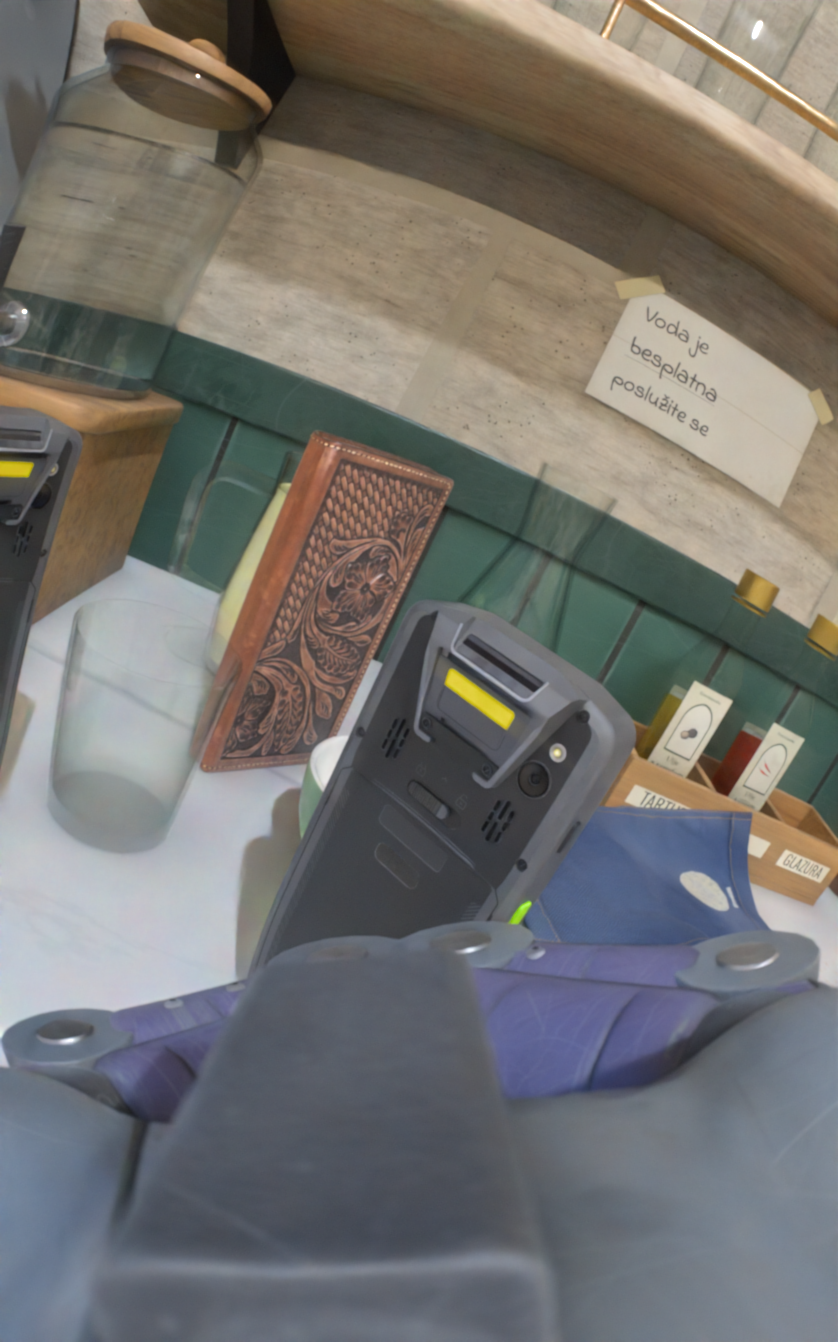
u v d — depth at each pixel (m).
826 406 0.580
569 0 0.448
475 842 0.205
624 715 0.194
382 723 0.222
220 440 0.615
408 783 0.217
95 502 0.475
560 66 0.332
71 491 0.424
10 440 0.195
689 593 0.648
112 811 0.336
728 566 0.648
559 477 0.624
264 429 0.611
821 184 0.340
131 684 0.448
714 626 0.659
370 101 0.490
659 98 0.327
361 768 0.227
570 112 0.395
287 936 0.250
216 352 0.579
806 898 0.592
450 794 0.209
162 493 0.632
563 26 0.312
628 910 0.455
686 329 0.566
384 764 0.222
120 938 0.270
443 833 0.211
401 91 0.460
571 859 0.487
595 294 0.563
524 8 0.309
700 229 0.516
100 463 0.451
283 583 0.364
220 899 0.319
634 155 0.425
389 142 0.509
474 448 0.609
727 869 0.552
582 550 0.637
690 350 0.572
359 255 0.556
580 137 0.435
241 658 0.377
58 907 0.267
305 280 0.565
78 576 0.507
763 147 0.334
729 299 0.554
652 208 0.528
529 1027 0.074
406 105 0.492
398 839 0.219
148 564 0.643
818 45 0.453
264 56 0.406
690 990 0.073
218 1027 0.078
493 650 0.198
